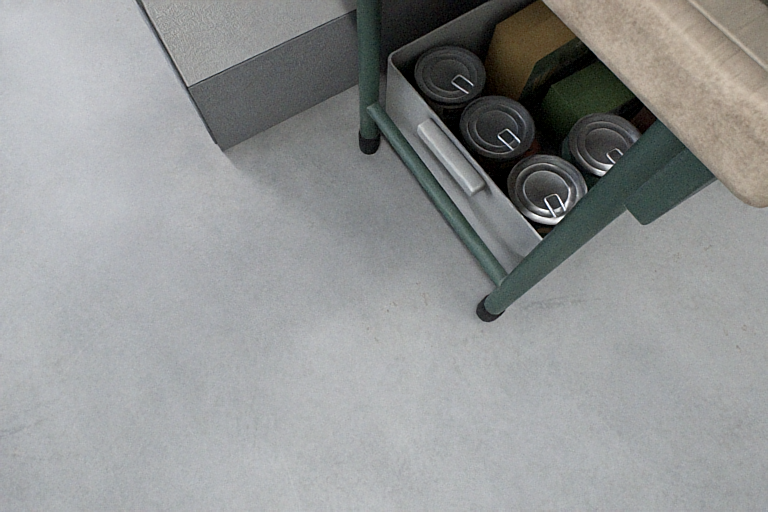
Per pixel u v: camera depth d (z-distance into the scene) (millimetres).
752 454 469
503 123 474
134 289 528
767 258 541
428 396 488
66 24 662
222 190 571
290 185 573
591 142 466
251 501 454
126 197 568
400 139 484
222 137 567
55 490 458
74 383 493
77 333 511
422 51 506
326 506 453
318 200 566
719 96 91
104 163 584
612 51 107
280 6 455
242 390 490
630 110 560
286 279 532
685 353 503
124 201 566
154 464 466
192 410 483
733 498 455
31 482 460
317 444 472
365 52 428
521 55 509
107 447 471
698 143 99
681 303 522
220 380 494
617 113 543
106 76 630
